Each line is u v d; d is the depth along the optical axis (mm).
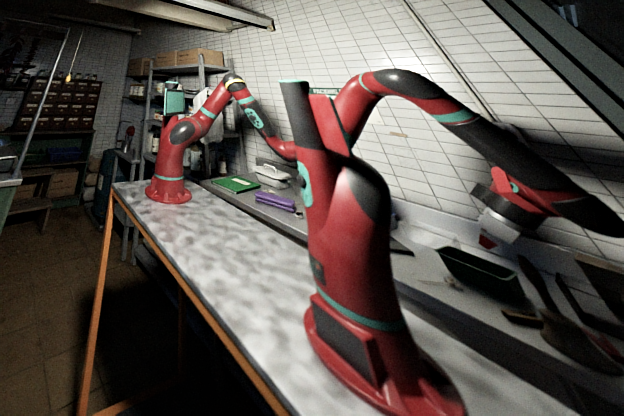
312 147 562
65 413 808
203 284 529
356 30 1298
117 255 1591
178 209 863
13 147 1379
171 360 988
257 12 1929
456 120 582
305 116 603
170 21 3072
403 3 1166
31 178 2177
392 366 357
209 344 991
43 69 2967
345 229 455
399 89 656
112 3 1561
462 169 850
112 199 1018
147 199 927
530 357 443
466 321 505
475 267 642
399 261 667
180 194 946
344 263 431
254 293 513
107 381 903
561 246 669
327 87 1303
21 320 1115
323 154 549
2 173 1170
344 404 334
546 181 497
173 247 649
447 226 813
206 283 533
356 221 455
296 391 345
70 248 1631
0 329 1069
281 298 505
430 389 343
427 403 334
